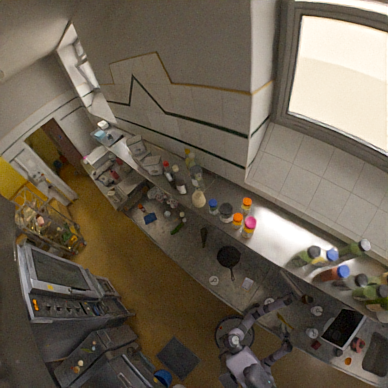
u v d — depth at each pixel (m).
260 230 0.934
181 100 0.883
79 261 2.537
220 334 1.516
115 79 1.160
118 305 1.875
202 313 1.899
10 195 3.139
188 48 0.594
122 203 2.013
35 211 1.792
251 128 0.737
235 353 0.731
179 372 1.377
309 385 0.983
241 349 0.743
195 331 1.741
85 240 2.830
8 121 1.678
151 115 1.224
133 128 1.673
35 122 2.126
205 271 1.508
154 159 1.251
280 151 0.910
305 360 1.229
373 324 0.795
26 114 1.919
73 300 1.107
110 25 0.703
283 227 0.919
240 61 0.515
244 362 0.659
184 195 1.175
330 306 1.055
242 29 0.409
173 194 1.194
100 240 2.806
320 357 0.786
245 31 0.409
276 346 1.451
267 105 0.783
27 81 1.668
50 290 0.891
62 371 0.780
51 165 4.380
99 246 2.724
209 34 0.491
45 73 1.863
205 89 0.719
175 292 2.129
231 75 0.586
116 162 2.599
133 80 1.018
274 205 1.002
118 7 0.563
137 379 0.956
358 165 0.659
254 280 1.382
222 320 1.637
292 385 1.046
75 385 0.707
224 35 0.464
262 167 0.982
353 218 0.687
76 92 2.359
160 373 1.270
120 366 0.996
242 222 0.985
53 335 0.744
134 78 0.992
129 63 0.895
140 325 1.823
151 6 0.491
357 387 0.727
